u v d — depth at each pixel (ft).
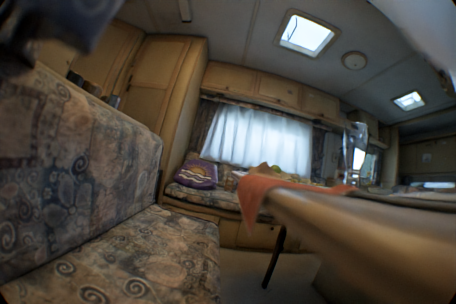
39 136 0.421
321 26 3.017
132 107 4.246
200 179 4.712
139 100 4.289
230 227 4.155
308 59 4.597
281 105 5.958
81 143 0.767
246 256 3.787
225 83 5.959
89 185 0.883
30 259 0.227
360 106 6.102
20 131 0.287
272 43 4.383
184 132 5.261
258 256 3.860
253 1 2.927
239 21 3.748
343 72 4.496
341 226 0.206
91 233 0.886
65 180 0.648
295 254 4.108
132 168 1.578
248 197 0.854
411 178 5.482
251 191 0.837
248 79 6.031
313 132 6.690
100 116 0.952
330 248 0.211
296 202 0.395
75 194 0.739
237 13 3.449
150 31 4.442
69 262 0.518
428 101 2.863
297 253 4.165
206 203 4.068
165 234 1.590
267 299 2.082
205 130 6.473
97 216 0.978
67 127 0.625
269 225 4.161
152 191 2.332
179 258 1.167
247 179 1.110
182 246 1.430
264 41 4.386
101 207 1.035
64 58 0.664
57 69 0.638
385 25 1.854
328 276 2.168
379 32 2.182
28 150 0.352
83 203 0.816
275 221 4.175
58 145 0.570
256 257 3.790
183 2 3.072
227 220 4.171
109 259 0.788
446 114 2.349
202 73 5.663
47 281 0.247
